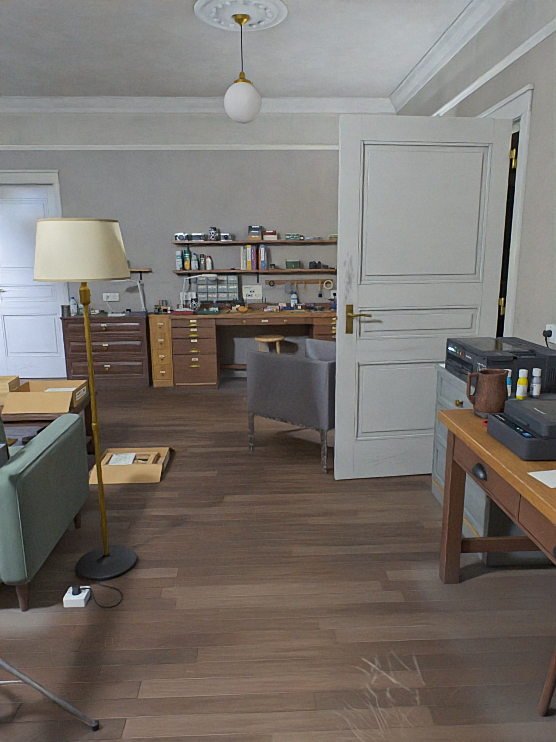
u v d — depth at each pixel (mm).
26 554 2048
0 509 1982
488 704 1681
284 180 5713
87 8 3449
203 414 4733
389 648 1921
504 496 1723
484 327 3258
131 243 5789
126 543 2635
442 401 2941
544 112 2767
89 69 4587
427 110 4617
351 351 3171
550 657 1872
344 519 2851
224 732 1591
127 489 3240
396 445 3338
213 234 5655
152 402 5130
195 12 3488
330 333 5472
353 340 3159
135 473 3378
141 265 5841
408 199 3040
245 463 3623
